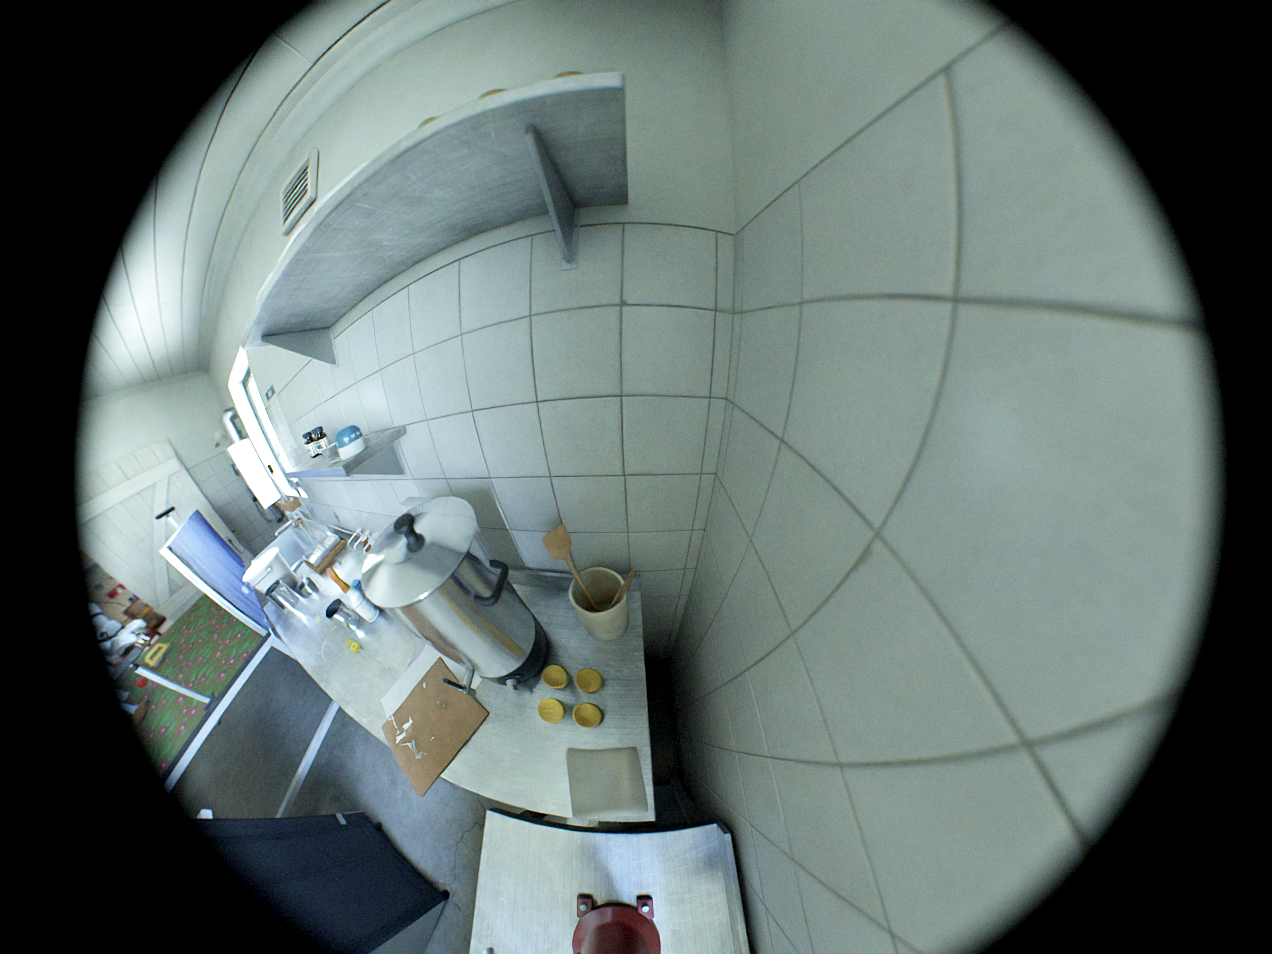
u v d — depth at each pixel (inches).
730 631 13.80
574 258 9.83
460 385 13.08
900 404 3.33
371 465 11.28
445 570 7.83
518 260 9.34
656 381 14.69
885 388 3.72
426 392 12.69
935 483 2.50
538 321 11.87
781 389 8.89
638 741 10.74
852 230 2.69
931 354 2.14
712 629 17.63
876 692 2.55
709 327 12.95
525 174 3.94
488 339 11.85
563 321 12.12
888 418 3.78
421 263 7.24
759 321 9.62
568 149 3.13
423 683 9.58
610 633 18.28
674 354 13.83
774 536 9.84
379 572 6.06
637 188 7.49
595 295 11.47
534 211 7.14
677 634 34.85
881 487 4.16
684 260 10.53
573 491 18.53
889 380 3.53
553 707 11.21
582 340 12.91
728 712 11.21
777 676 7.37
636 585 23.97
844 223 2.78
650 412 15.75
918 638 2.12
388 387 11.46
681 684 29.00
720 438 17.04
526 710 11.68
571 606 22.33
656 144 5.30
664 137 4.92
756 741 6.83
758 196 5.79
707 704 15.89
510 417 14.95
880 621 3.41
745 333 11.37
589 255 9.96
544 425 15.57
